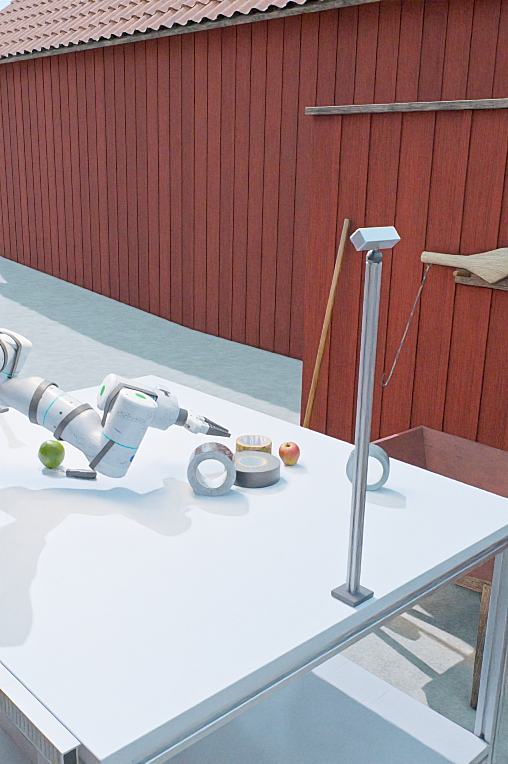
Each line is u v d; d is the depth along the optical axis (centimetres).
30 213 1028.2
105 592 150.0
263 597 149.5
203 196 753.2
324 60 613.1
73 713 117.3
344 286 347.9
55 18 937.6
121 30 767.8
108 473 191.2
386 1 561.2
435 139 300.5
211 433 209.2
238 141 703.1
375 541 172.5
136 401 187.6
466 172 292.2
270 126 669.7
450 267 304.0
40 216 1008.7
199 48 721.9
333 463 216.3
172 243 803.5
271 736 207.0
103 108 856.3
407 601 160.8
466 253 298.6
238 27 678.9
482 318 297.1
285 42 640.7
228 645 134.5
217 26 660.9
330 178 343.6
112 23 805.8
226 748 202.4
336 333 356.3
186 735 122.2
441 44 533.0
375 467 214.2
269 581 155.2
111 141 856.7
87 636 136.1
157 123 787.5
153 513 183.6
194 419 205.7
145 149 810.3
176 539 171.4
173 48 750.2
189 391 279.7
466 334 304.6
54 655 130.8
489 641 200.6
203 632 138.1
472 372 305.4
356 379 351.8
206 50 713.9
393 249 324.2
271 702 219.9
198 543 169.8
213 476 205.7
